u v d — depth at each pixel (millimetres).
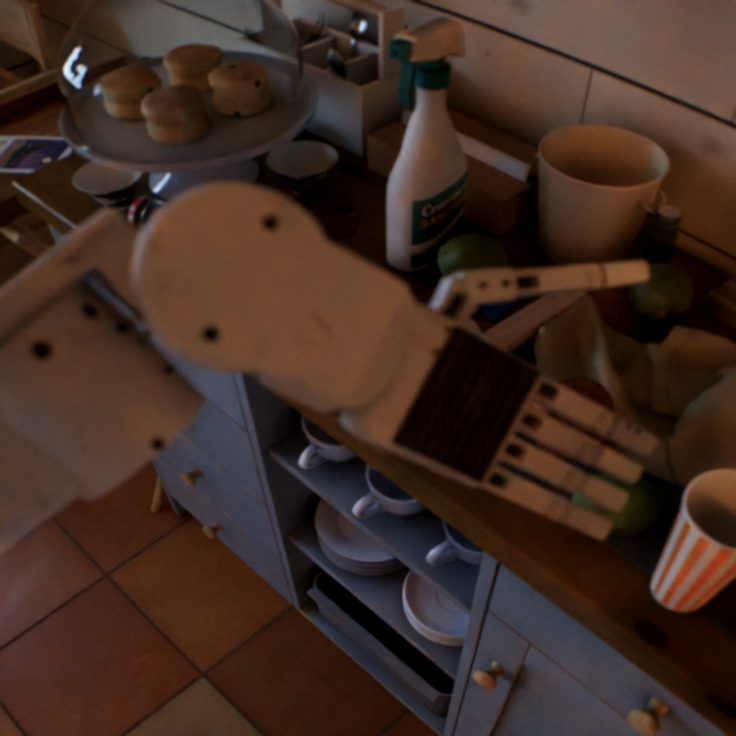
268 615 1595
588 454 450
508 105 921
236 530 1415
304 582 1404
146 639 1560
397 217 782
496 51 876
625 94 801
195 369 994
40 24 1329
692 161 802
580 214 780
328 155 915
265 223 312
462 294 401
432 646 1134
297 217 309
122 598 1611
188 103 784
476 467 417
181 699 1491
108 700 1486
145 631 1570
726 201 806
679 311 774
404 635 1151
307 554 1231
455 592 917
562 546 653
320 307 323
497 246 783
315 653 1549
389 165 934
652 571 639
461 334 393
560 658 786
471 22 872
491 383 407
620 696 745
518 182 867
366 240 879
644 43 744
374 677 1410
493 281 403
